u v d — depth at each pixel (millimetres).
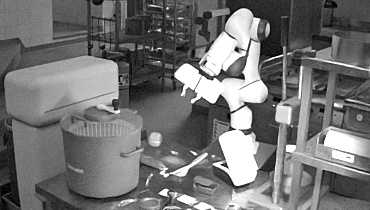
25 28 6399
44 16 6604
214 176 2200
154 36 6237
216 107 4152
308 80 1461
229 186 2109
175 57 6556
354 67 1350
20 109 2301
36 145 2326
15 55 5772
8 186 3647
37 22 6534
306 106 1485
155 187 2084
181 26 6662
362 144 1412
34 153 2345
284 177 2106
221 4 5395
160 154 2418
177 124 5433
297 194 1583
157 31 6893
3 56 5631
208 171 2248
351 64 1376
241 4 5182
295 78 3881
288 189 1947
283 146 1852
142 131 4799
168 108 5955
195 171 2245
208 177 2189
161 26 6591
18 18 6271
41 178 2383
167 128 5306
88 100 2485
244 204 1959
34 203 2461
